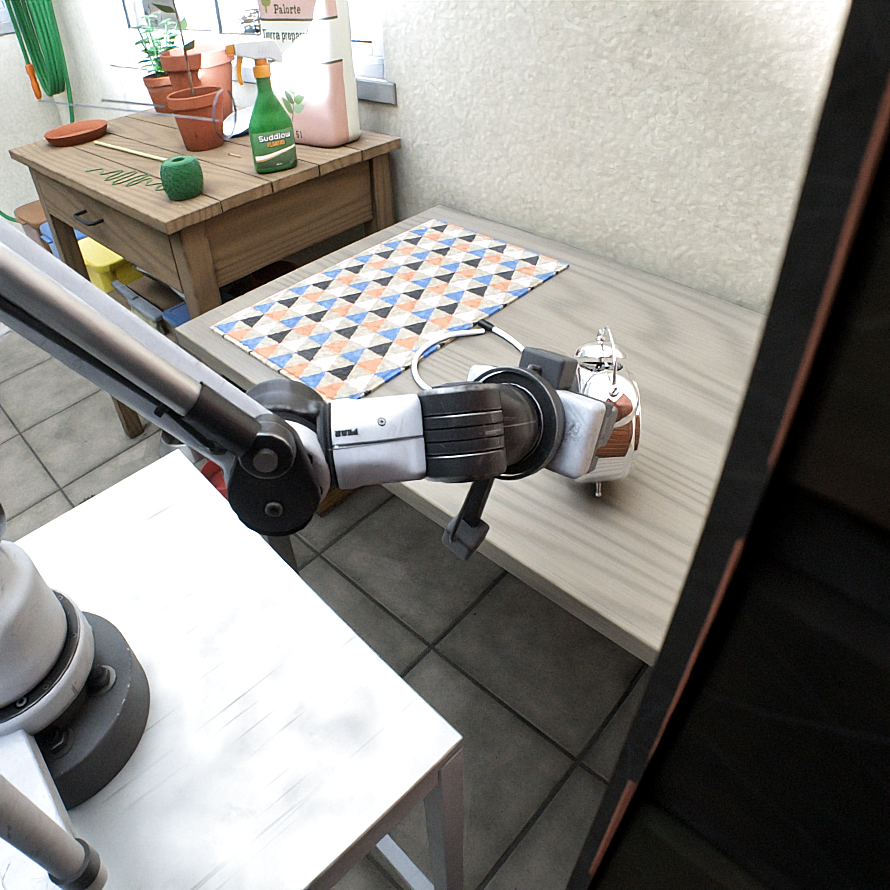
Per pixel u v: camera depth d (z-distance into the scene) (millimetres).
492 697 1329
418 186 1345
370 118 1344
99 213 1274
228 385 306
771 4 743
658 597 568
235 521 666
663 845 109
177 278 1128
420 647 1425
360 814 440
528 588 1539
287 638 557
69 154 1379
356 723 495
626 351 875
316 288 1036
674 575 586
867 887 77
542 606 1497
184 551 636
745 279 949
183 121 1256
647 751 106
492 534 634
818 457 56
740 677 77
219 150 1296
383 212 1371
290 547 1275
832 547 64
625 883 128
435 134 1242
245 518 317
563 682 1344
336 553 1642
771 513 67
